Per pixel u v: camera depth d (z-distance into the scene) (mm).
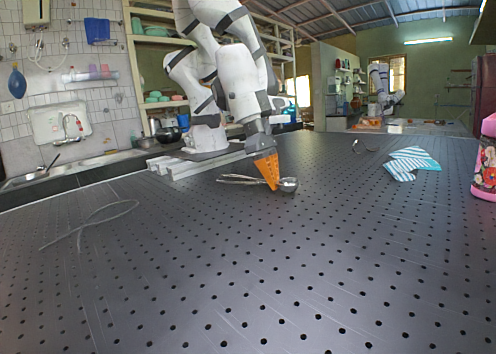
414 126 2267
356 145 873
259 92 432
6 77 1090
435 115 4981
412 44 4844
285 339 165
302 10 4785
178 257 285
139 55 6014
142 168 1422
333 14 4667
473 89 2319
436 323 153
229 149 793
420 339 141
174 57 684
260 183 512
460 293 171
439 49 4447
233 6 450
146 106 1901
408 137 951
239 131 2298
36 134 1318
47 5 1098
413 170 522
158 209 443
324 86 4456
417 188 417
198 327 181
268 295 213
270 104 439
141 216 416
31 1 1007
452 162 549
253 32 496
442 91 4704
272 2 4483
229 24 460
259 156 445
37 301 197
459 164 526
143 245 317
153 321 188
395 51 5186
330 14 4800
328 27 5620
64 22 1308
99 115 1652
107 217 421
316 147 902
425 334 144
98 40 1454
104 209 463
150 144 1783
